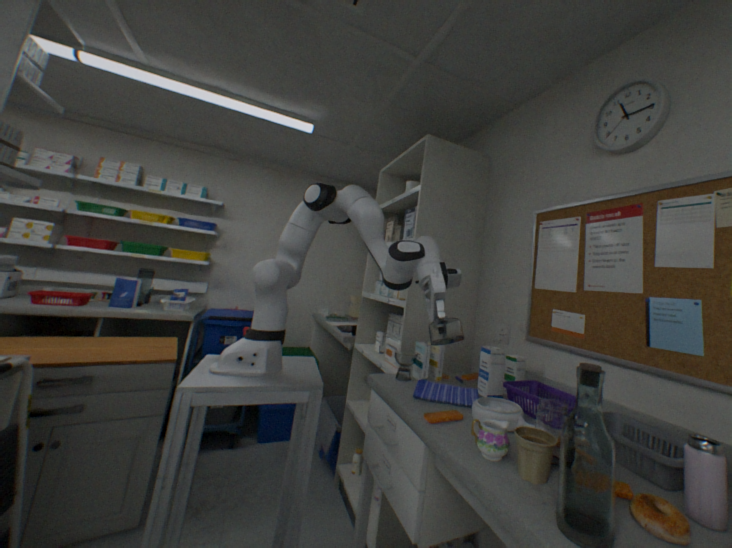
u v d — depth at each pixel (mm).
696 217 936
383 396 1186
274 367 1136
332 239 3442
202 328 2848
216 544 1537
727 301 844
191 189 2753
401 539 1475
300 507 1004
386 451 1093
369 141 2427
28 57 891
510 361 1313
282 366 1219
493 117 1901
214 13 1355
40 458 1410
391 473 1035
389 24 1306
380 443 1145
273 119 2098
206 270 2896
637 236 1074
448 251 1722
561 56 1369
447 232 1729
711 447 637
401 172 2312
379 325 2258
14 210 2377
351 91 1805
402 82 1663
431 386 1246
